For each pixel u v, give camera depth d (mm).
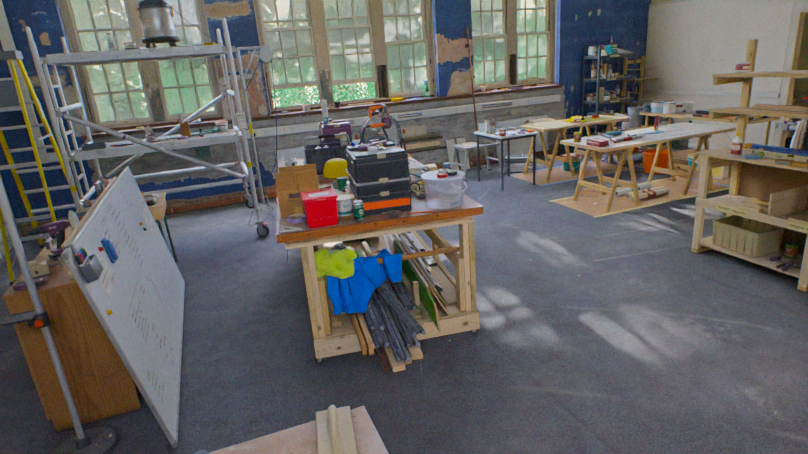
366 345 3122
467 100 8535
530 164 8139
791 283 3970
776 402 2718
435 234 3866
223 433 2810
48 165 6640
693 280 4142
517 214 6138
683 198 6248
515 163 8191
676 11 8838
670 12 8950
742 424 2584
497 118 8829
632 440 2537
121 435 2857
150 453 2703
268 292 4534
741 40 7892
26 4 6124
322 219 3016
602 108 9572
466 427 2712
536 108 9057
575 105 9337
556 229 5534
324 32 7573
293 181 3225
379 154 3068
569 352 3303
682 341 3326
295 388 3153
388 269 3376
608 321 3633
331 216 3025
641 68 9579
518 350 3368
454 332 3477
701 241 4645
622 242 5036
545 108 9124
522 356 3299
